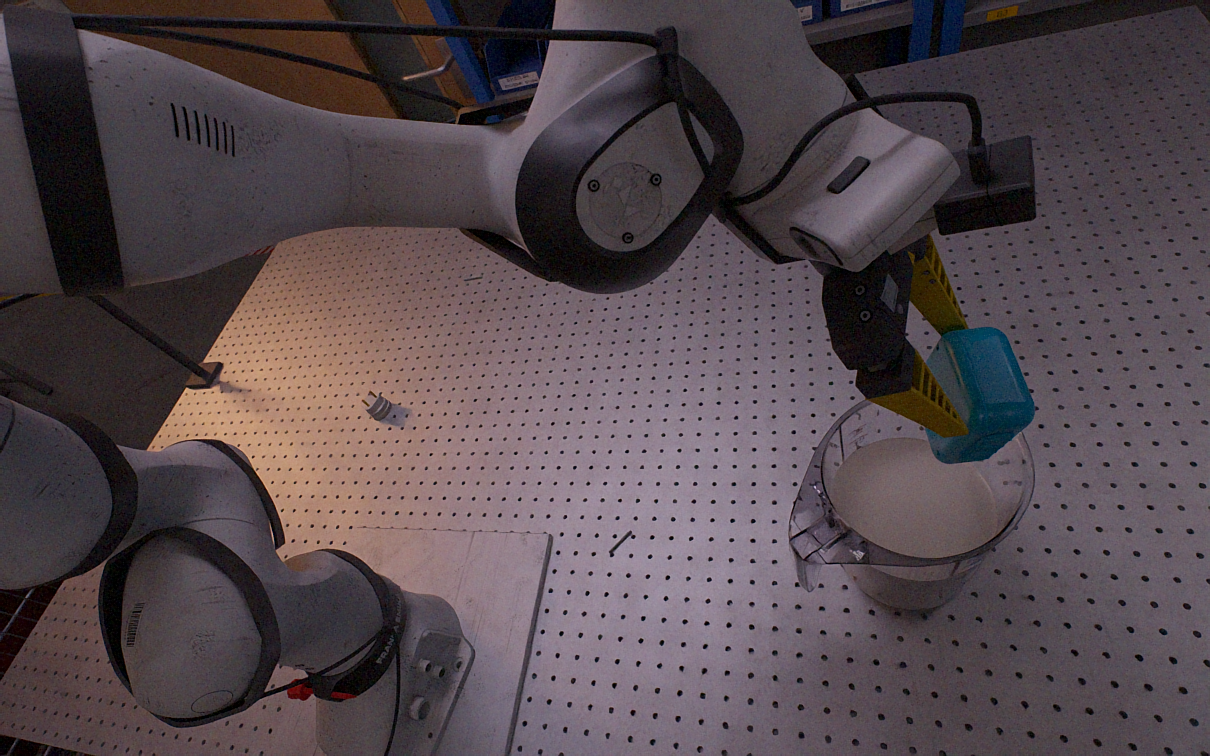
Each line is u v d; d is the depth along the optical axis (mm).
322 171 336
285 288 1414
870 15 1227
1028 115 1018
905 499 594
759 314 949
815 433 806
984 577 652
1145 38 1038
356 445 1051
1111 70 1019
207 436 1189
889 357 343
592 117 266
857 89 318
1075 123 977
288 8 1539
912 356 359
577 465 891
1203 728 536
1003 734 574
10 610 1452
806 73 294
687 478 825
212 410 1232
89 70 227
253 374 1260
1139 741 543
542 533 833
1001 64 1110
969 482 585
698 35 271
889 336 339
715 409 874
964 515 570
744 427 843
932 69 1161
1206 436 665
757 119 293
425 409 1051
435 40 1538
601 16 268
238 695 469
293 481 1048
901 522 583
